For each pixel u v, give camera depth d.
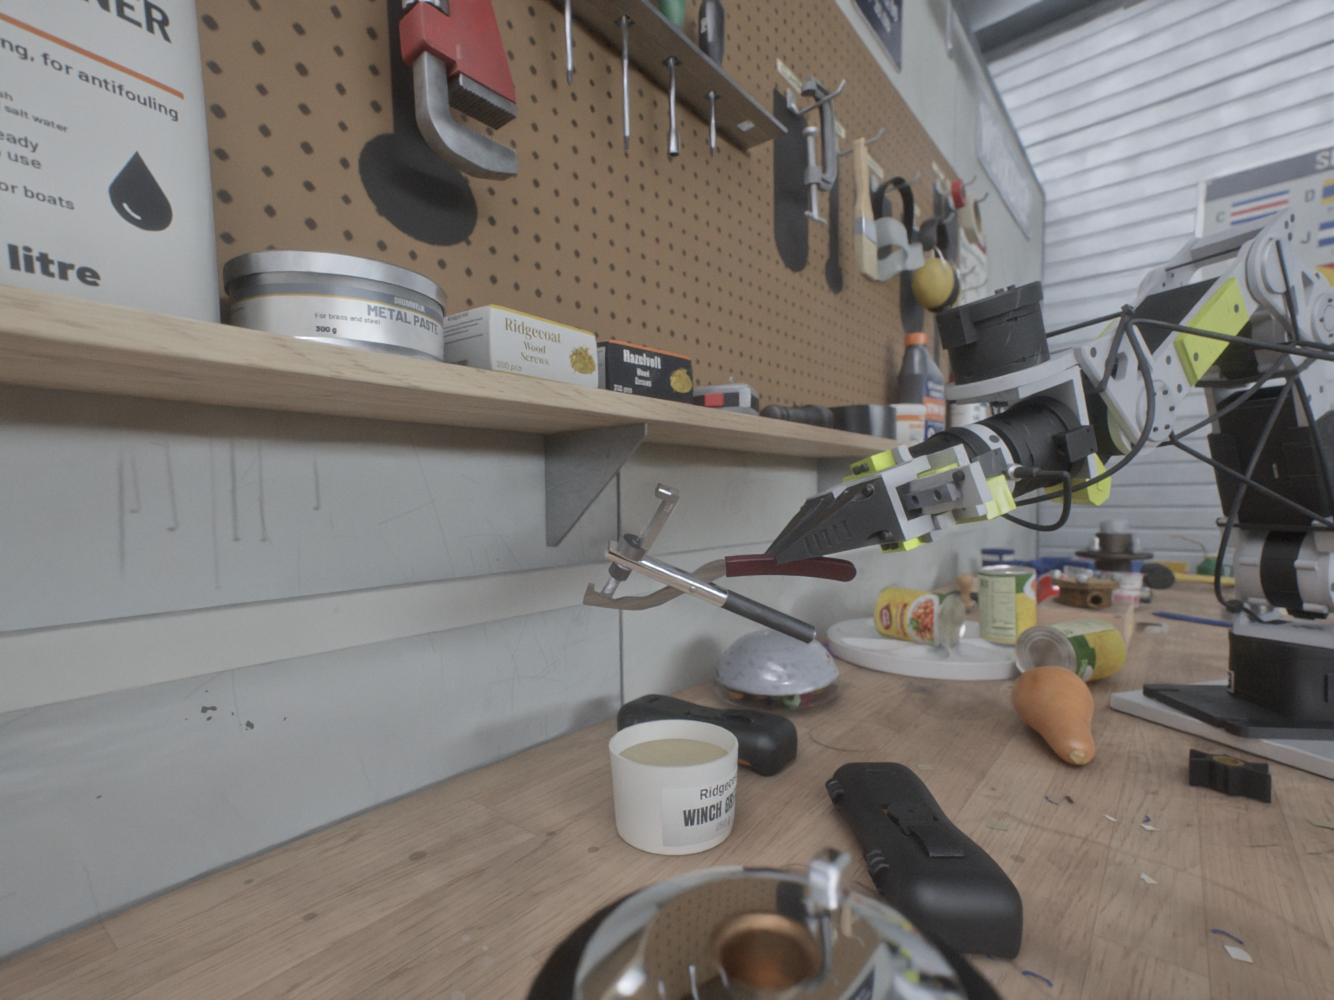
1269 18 2.322
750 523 0.940
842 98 1.098
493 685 0.595
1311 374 0.542
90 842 0.379
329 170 0.450
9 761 0.353
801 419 0.826
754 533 0.949
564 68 0.614
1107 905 0.370
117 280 0.294
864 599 1.283
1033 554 2.731
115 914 0.389
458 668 0.566
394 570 0.518
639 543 0.388
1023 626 0.920
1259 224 0.525
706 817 0.426
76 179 0.284
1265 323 0.528
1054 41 2.699
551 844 0.442
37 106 0.276
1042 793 0.507
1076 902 0.373
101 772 0.381
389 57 0.482
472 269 0.541
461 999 0.306
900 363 1.348
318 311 0.340
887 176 1.268
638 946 0.127
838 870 0.144
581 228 0.636
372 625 0.481
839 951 0.124
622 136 0.679
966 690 0.775
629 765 0.428
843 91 1.101
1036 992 0.307
